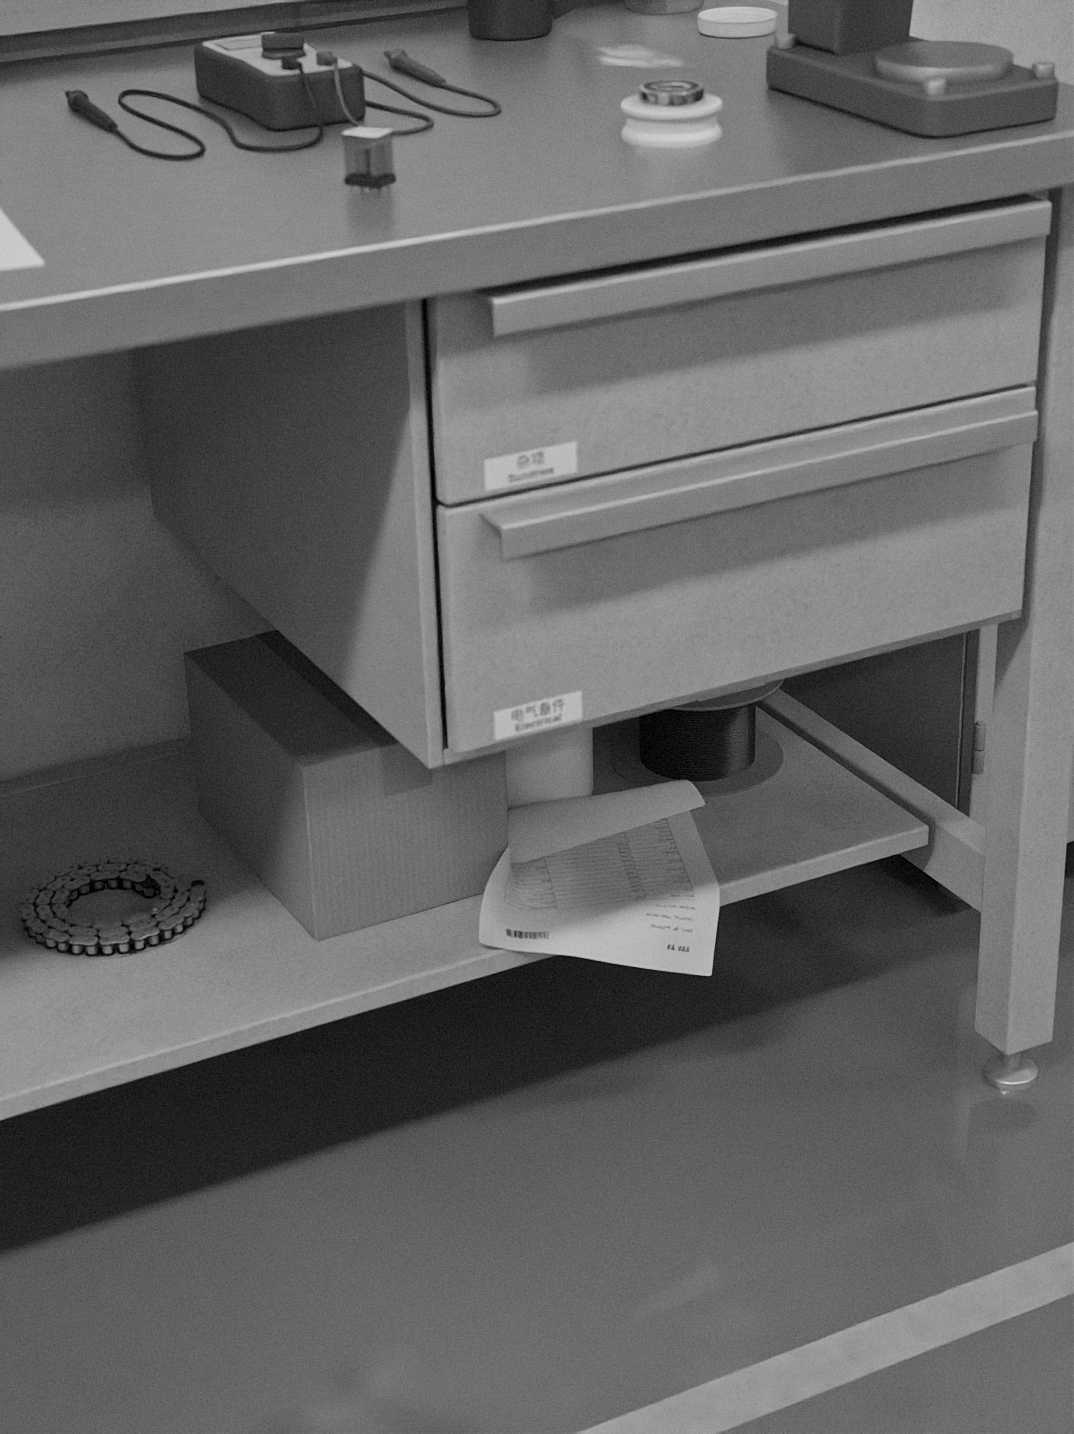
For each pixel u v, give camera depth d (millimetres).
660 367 1747
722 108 1892
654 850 2186
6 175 1763
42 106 1960
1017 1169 2111
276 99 1848
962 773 2396
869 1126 2171
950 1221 2050
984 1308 1950
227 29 2206
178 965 2037
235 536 2077
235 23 2208
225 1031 1948
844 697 2555
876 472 1827
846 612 1908
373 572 1817
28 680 2355
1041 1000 2179
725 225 1689
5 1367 1922
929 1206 2069
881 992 2363
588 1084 2239
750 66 2024
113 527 2336
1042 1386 1871
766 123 1844
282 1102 2227
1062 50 2632
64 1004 1989
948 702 2389
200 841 2224
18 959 2052
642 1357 1912
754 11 2175
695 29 2167
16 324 1487
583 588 1787
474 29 2152
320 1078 2259
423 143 1817
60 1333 1955
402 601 1780
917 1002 2345
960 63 1810
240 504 2047
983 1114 2183
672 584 1822
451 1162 2141
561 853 2185
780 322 1779
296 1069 2273
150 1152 2165
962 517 1926
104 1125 2203
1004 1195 2079
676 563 1817
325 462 1854
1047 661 2030
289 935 2074
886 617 1929
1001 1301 1957
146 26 2172
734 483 1771
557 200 1662
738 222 1693
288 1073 2268
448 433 1688
